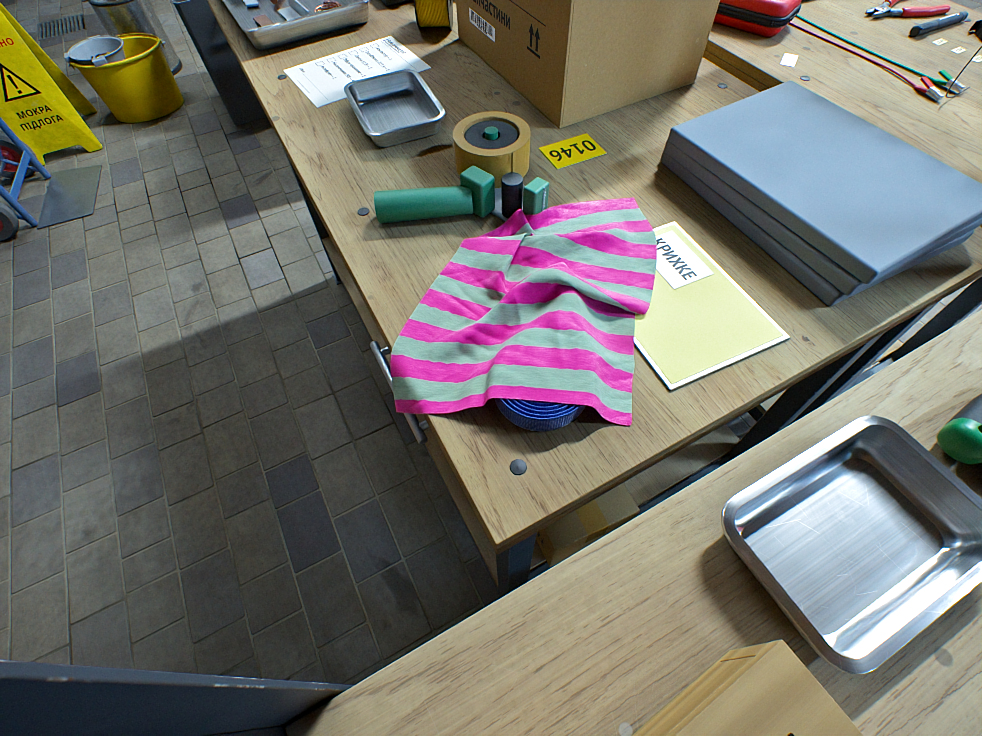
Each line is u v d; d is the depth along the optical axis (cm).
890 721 28.2
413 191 60.5
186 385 151.4
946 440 35.7
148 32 240.4
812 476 36.0
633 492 109.3
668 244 59.3
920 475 34.3
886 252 50.1
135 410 146.9
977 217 53.8
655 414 47.2
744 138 61.4
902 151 59.3
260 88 82.6
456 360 51.0
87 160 218.0
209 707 18.7
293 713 28.1
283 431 141.9
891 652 27.5
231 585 119.4
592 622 31.4
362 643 111.9
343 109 78.4
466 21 85.6
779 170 57.8
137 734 16.8
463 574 119.6
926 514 34.3
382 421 143.0
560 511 43.2
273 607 116.5
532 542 62.3
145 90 224.7
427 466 135.0
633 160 69.3
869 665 27.2
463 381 49.5
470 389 47.9
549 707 29.0
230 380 152.0
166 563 122.6
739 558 33.3
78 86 254.7
